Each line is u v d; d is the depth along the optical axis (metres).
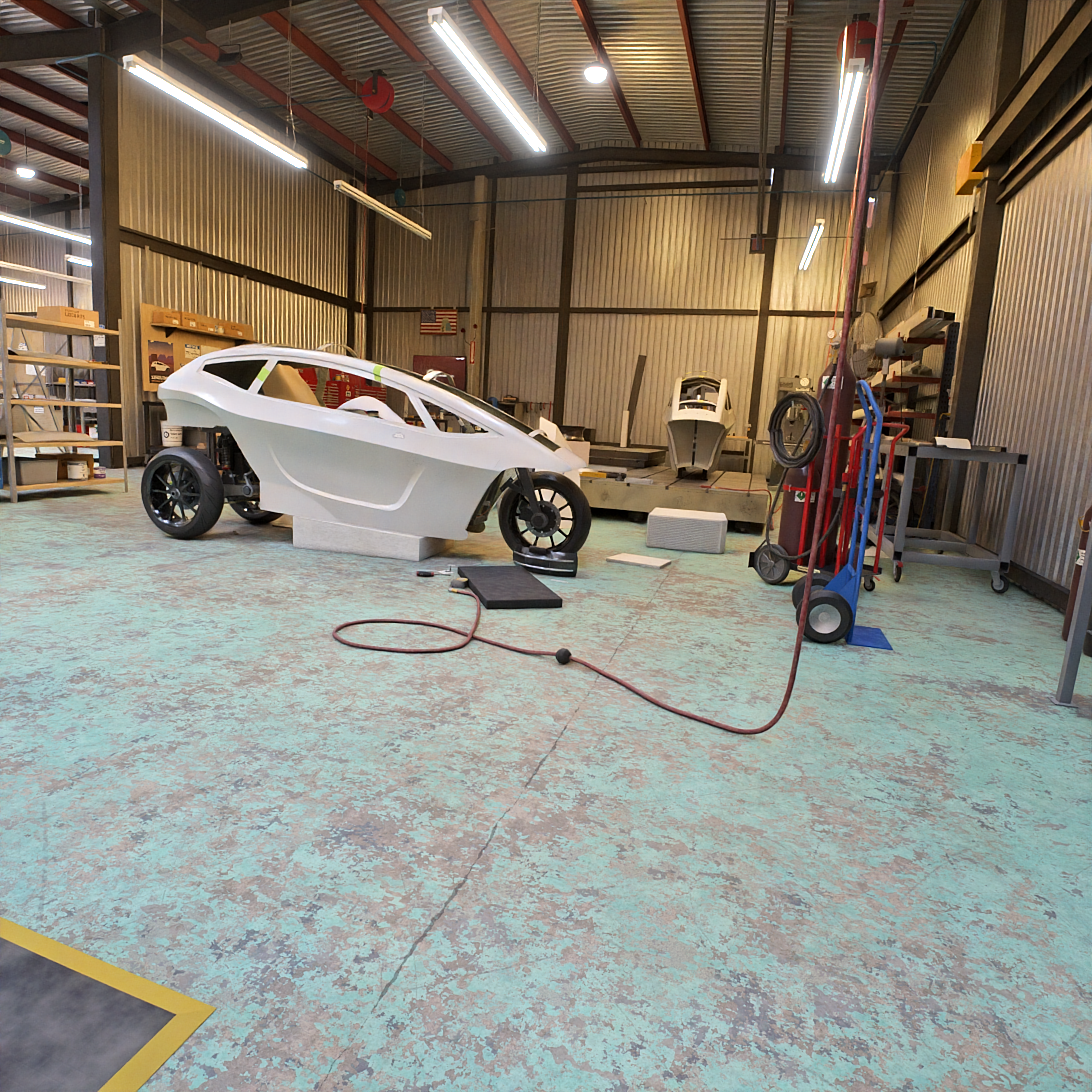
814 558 1.924
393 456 4.290
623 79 10.408
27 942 1.116
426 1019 1.043
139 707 2.064
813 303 12.262
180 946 1.150
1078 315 4.184
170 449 4.589
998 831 1.644
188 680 2.295
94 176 8.655
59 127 12.945
